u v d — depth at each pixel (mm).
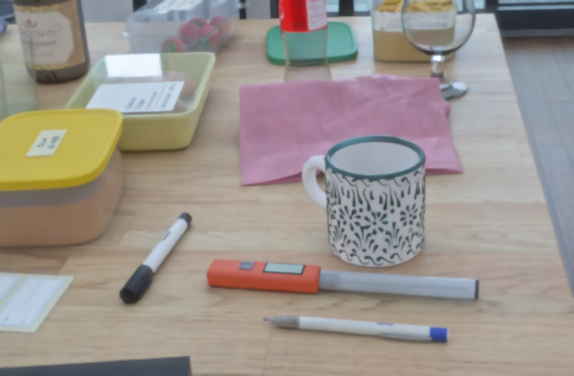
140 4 1643
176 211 895
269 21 1458
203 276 785
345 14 1592
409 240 779
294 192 917
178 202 912
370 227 765
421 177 768
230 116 1107
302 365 668
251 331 709
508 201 875
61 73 1240
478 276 761
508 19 3740
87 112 947
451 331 695
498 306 721
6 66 1327
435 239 819
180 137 1013
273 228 854
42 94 1213
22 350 704
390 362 666
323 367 665
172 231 833
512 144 991
